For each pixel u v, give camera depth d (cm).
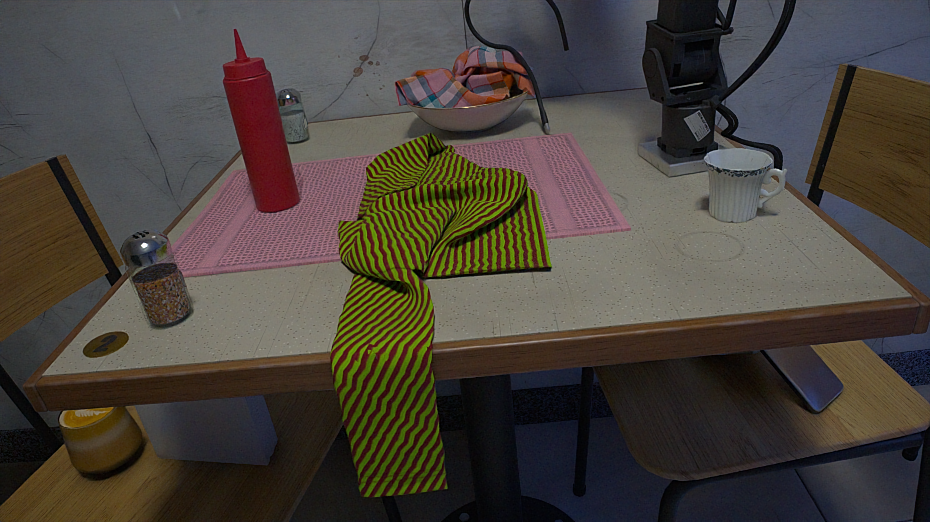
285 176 74.6
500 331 49.9
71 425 77.8
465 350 48.6
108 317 58.2
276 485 77.9
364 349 49.0
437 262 59.3
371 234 60.1
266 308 56.7
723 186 60.7
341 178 83.9
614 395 86.2
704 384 86.1
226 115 113.6
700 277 53.8
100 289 130.1
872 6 105.9
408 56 109.3
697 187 70.4
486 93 93.5
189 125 114.4
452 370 49.4
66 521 75.6
